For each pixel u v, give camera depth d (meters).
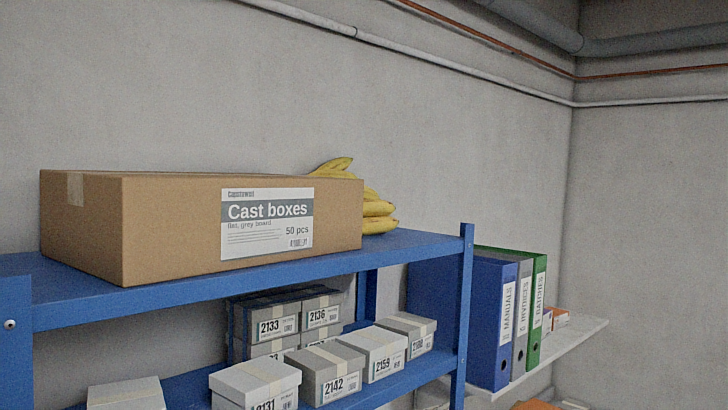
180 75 0.837
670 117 1.875
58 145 0.714
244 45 0.922
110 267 0.531
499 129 1.671
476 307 1.196
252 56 0.936
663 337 1.922
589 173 2.091
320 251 0.742
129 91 0.779
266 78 0.964
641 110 1.943
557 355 1.460
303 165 1.053
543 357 1.415
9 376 0.437
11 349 0.436
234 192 0.611
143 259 0.528
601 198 2.061
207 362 0.927
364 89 1.169
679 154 1.859
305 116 1.045
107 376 0.795
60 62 0.706
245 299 0.912
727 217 1.764
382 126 1.229
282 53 0.986
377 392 0.834
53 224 0.635
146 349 0.838
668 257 1.899
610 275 2.049
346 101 1.129
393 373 0.914
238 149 0.933
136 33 0.778
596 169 2.071
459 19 1.434
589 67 2.073
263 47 0.952
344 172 1.009
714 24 1.695
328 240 0.754
